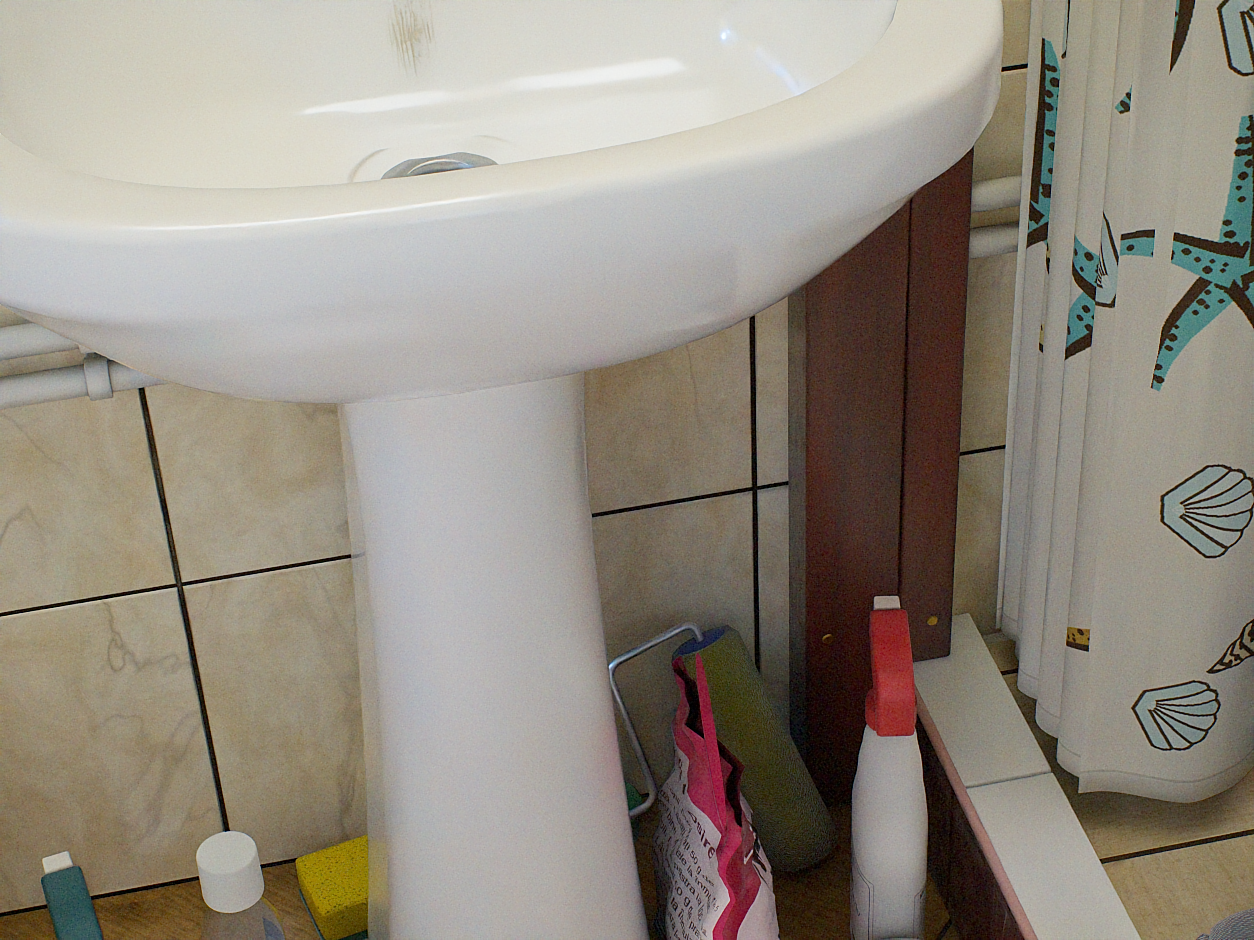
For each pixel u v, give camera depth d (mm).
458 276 1019
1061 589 1622
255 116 1300
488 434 1276
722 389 1662
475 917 1478
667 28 1324
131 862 1792
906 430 1653
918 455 1667
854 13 1215
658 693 1809
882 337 1603
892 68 1078
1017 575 1747
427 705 1396
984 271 1652
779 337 1647
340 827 1817
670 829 1629
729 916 1540
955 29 1106
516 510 1314
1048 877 1604
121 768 1739
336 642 1715
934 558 1724
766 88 1286
